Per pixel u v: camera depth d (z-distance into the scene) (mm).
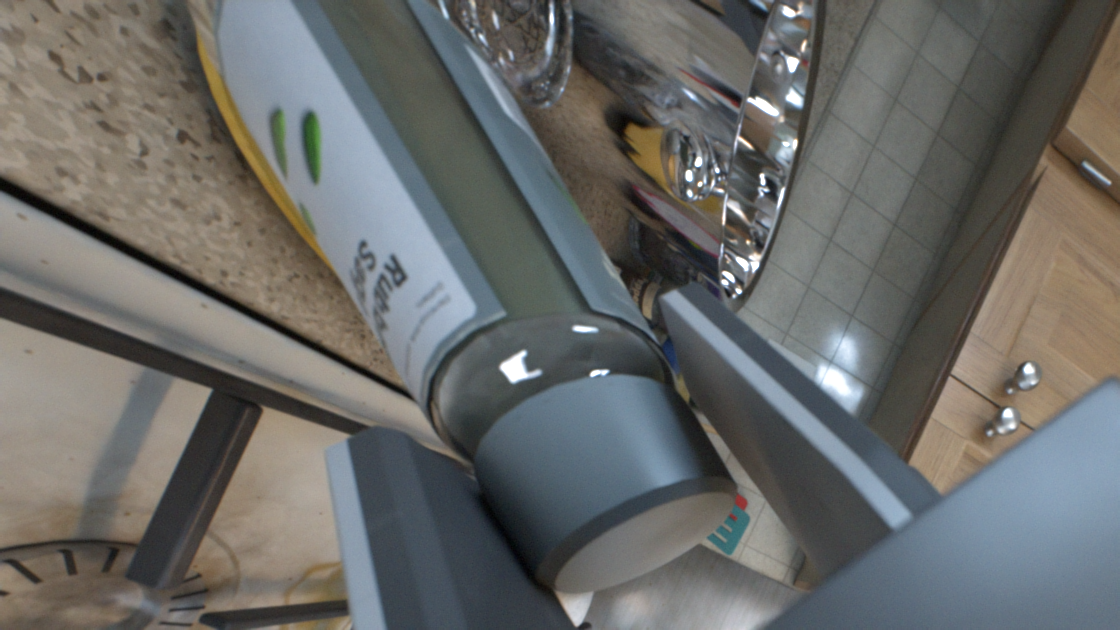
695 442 60
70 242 139
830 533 53
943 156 701
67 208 138
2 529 157
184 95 149
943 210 709
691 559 674
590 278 55
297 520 260
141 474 187
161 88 144
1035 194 404
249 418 187
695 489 56
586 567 59
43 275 137
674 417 58
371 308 51
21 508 160
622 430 51
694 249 294
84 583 184
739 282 378
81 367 159
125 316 157
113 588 194
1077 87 425
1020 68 713
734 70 212
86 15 127
